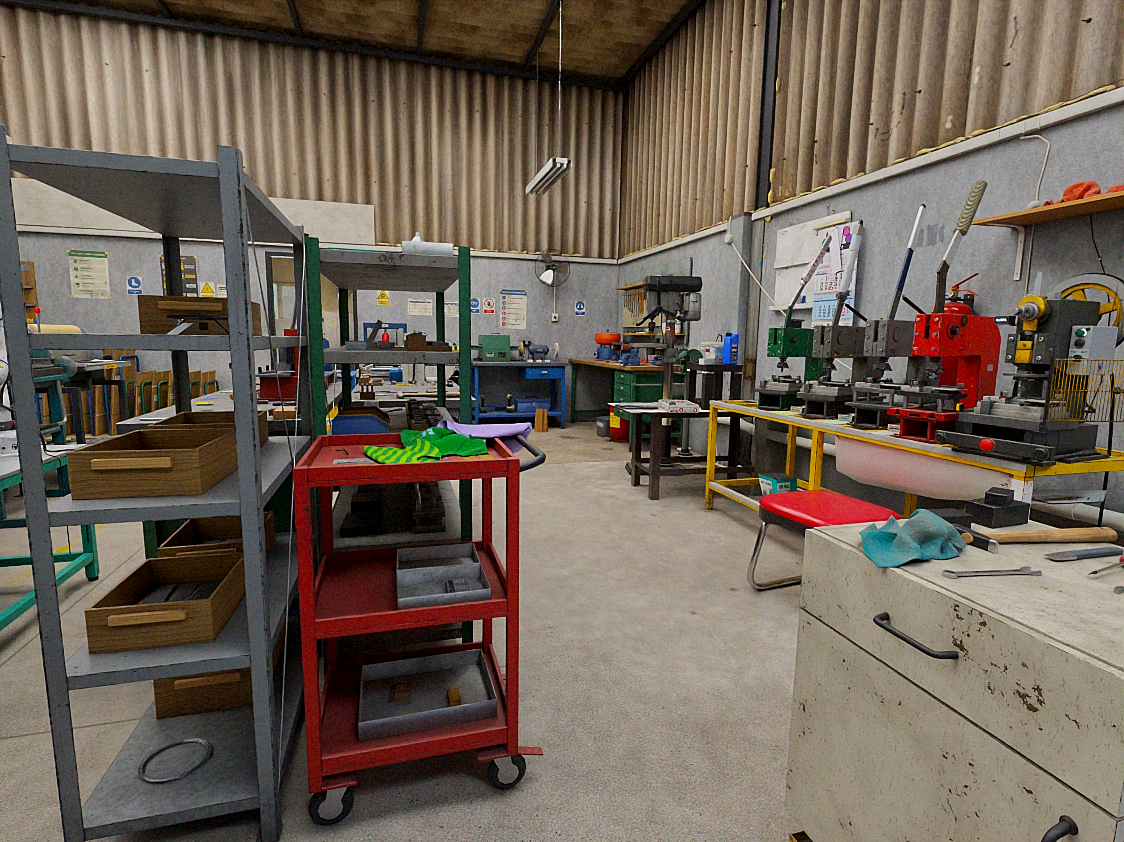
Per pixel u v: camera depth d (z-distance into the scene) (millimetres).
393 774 1533
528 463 1368
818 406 3205
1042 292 2772
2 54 5869
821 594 1138
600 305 7964
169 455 1227
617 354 7672
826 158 4235
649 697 1882
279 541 1941
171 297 1514
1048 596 874
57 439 4002
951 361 3069
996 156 2967
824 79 4188
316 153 6807
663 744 1664
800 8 4424
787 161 4592
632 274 7429
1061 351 2033
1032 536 1100
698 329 5921
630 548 3225
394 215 7121
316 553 2044
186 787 1323
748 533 3510
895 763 976
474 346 7147
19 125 6005
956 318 2363
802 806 1208
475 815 1406
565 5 5972
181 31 6253
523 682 1953
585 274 7844
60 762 1176
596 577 2824
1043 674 747
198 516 1188
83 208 6201
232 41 6418
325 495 1613
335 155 6878
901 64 3550
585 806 1439
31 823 1362
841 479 4059
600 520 3715
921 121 3431
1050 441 2000
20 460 1087
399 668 1678
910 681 945
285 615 1476
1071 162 2641
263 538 1244
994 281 2992
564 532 3473
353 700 1568
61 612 2385
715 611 2489
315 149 6792
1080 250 2614
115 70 6170
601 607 2509
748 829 1379
